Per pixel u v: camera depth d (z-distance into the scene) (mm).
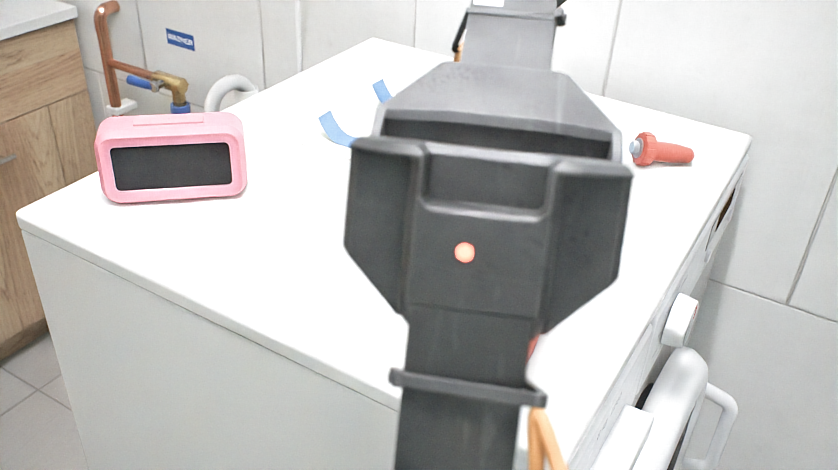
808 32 904
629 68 1035
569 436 535
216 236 715
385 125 332
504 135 325
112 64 1517
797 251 1030
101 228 717
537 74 334
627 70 1037
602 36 1034
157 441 801
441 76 335
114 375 783
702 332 1162
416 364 259
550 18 362
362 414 595
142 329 711
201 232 719
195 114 752
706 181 842
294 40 1313
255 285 658
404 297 256
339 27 1252
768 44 933
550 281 252
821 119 940
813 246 1016
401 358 591
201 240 709
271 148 861
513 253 250
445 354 257
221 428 719
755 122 982
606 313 647
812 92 932
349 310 636
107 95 1650
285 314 628
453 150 271
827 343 1067
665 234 751
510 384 256
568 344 613
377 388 571
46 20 1509
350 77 1035
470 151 271
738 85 972
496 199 270
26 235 744
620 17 1010
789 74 936
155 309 683
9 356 1782
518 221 248
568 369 589
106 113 1681
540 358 598
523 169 268
